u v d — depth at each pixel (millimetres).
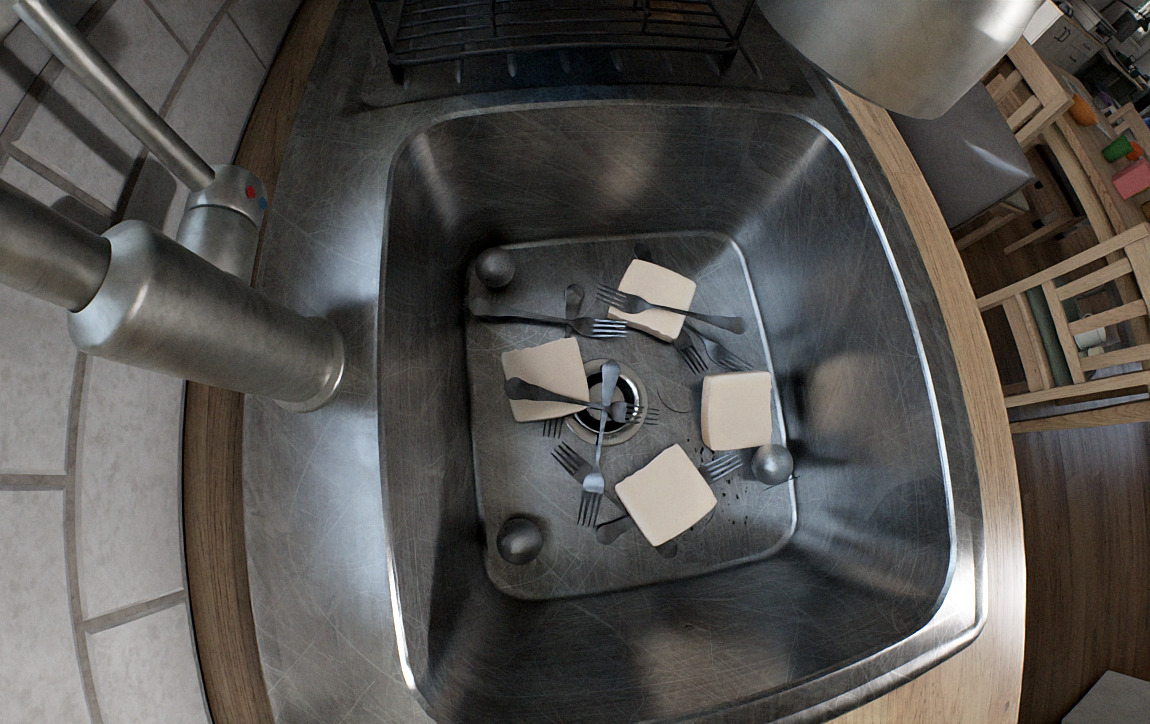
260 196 142
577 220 394
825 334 305
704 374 388
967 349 210
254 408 192
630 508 330
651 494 333
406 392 231
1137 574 810
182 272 95
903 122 797
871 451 255
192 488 182
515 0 272
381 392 200
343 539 177
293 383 165
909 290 218
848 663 159
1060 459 1030
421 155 264
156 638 129
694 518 317
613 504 355
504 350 392
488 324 399
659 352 393
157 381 172
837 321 289
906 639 159
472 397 379
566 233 415
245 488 180
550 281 412
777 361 381
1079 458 1025
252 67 247
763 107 259
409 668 163
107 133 128
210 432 192
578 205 370
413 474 223
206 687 149
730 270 419
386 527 181
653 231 425
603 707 172
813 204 298
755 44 291
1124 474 982
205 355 110
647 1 229
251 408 192
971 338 213
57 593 85
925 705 146
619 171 327
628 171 328
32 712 52
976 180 653
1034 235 1116
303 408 189
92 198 126
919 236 234
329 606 167
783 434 370
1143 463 987
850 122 258
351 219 226
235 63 225
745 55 283
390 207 231
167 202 180
